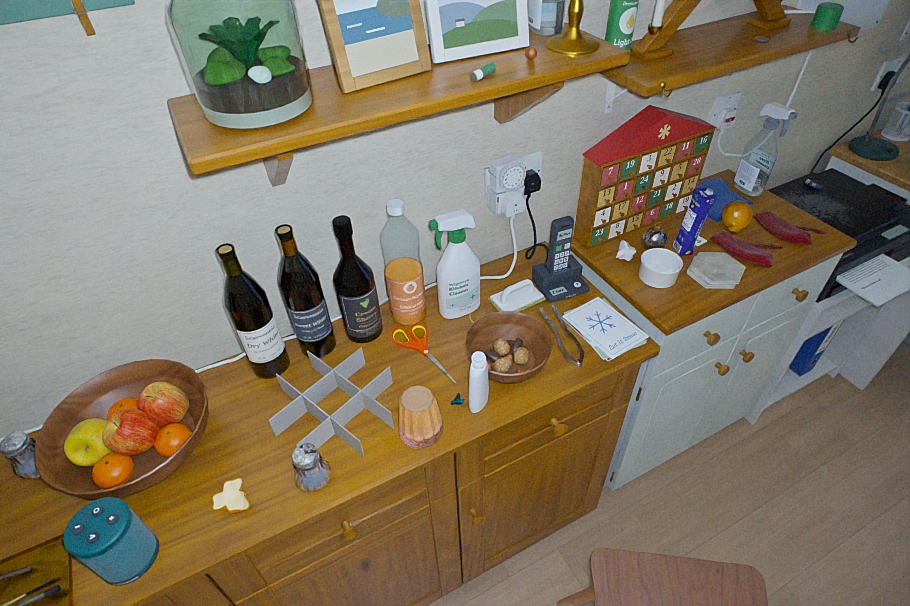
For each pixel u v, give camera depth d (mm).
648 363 1292
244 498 908
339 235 992
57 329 959
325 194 1047
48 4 686
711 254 1314
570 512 1562
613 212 1330
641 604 1121
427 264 1284
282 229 949
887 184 1696
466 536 1298
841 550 1607
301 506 903
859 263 1501
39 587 817
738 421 1932
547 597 1537
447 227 1049
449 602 1534
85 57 747
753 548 1618
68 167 817
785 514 1688
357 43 794
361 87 816
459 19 870
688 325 1196
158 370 1038
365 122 759
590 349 1131
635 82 1017
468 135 1120
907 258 1663
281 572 996
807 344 1913
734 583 1142
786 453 1837
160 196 905
